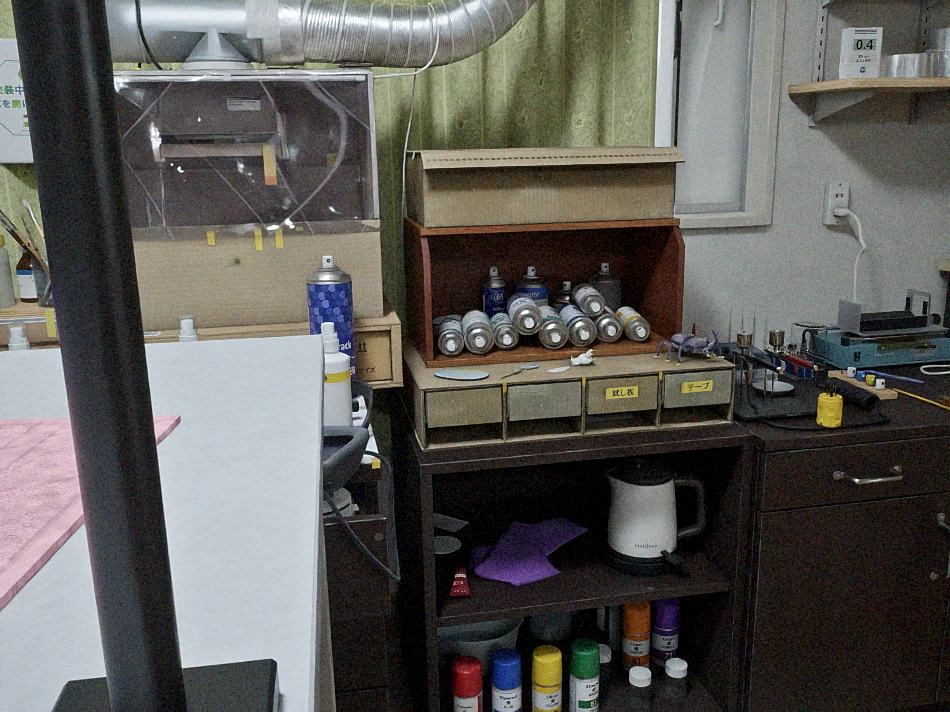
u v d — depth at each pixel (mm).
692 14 1910
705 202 2022
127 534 201
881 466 1439
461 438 1403
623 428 1435
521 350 1510
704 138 1984
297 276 1319
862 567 1481
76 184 181
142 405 199
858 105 1943
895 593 1509
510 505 1808
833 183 1951
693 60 1935
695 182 2006
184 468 439
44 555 341
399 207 1726
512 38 1682
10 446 464
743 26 1940
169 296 1289
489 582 1496
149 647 209
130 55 1338
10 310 1356
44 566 339
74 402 194
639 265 1674
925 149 2003
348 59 1408
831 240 2010
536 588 1474
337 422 1070
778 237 1981
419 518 1358
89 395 192
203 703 235
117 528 200
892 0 1901
